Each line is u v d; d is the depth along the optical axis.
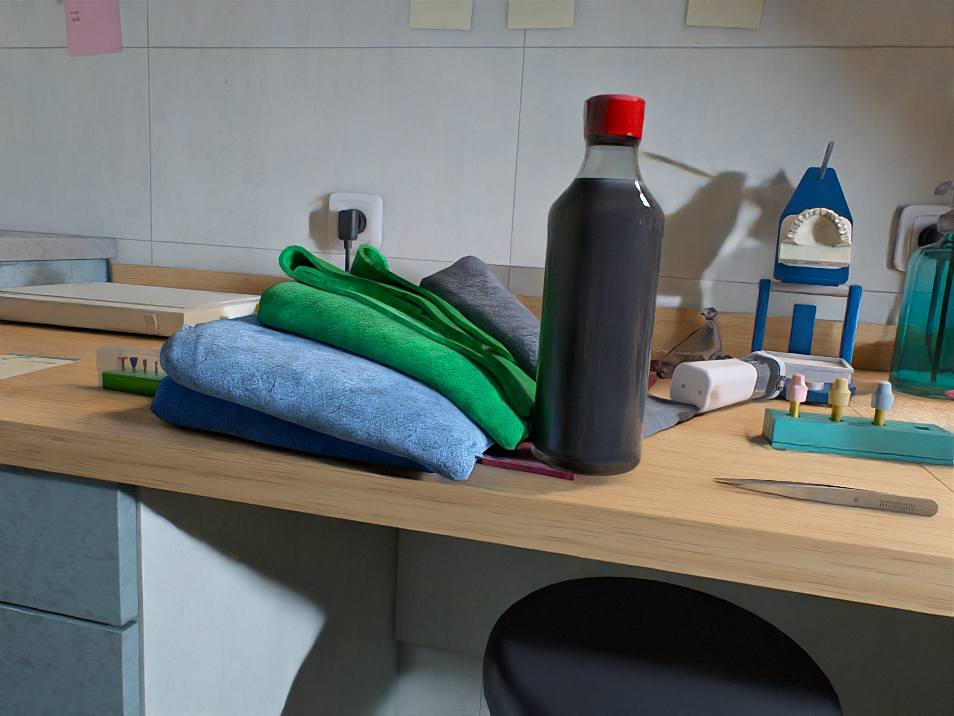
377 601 1.031
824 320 0.918
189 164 1.124
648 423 0.541
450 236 1.040
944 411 0.691
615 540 0.391
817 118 0.902
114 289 0.977
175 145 1.125
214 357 0.431
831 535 0.369
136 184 1.152
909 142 0.881
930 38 0.859
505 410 0.434
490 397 0.434
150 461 0.458
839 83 0.890
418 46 1.009
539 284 1.019
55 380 0.600
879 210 0.901
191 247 1.145
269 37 1.060
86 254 1.113
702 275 0.964
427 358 0.441
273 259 1.114
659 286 0.979
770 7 0.895
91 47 1.133
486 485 0.412
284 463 0.434
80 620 0.518
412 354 0.442
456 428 0.401
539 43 0.969
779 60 0.902
